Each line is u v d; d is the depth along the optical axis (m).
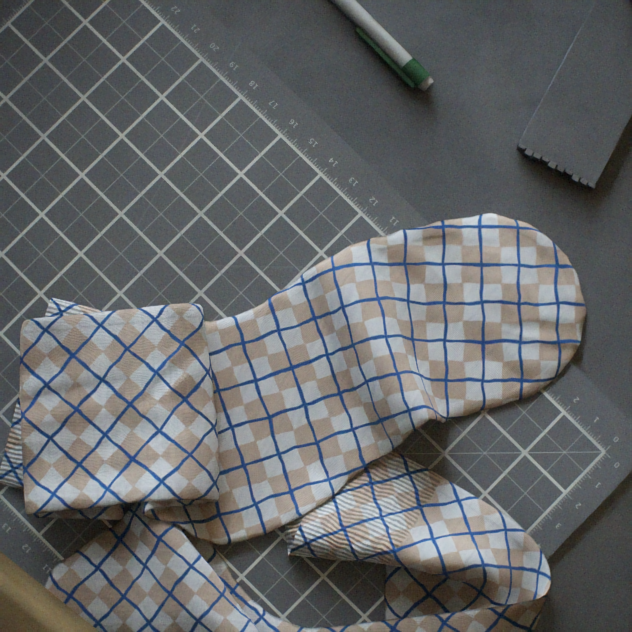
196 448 0.779
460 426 0.800
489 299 0.804
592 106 0.815
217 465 0.785
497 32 0.824
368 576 0.792
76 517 0.786
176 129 0.812
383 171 0.815
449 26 0.824
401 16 0.823
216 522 0.789
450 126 0.818
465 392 0.800
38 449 0.783
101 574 0.786
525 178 0.816
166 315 0.788
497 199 0.815
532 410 0.802
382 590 0.791
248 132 0.813
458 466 0.798
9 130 0.810
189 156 0.811
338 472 0.791
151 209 0.807
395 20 0.823
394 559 0.774
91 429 0.786
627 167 0.818
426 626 0.780
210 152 0.811
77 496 0.778
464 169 0.816
